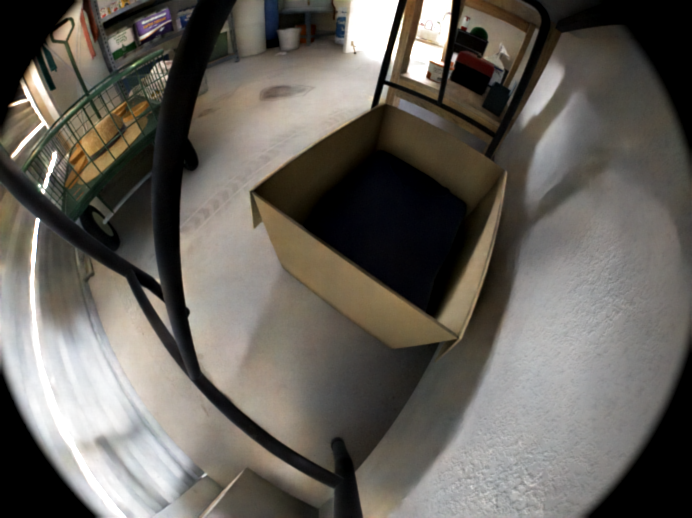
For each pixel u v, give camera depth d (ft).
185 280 1.572
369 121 1.435
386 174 1.568
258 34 4.520
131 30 1.548
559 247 0.691
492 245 0.887
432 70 2.105
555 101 1.033
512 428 0.406
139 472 0.391
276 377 1.320
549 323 0.559
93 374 0.699
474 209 1.620
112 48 1.452
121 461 0.348
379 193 1.457
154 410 0.987
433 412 0.921
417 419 0.999
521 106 1.547
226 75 4.013
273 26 4.930
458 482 0.391
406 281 1.152
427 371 1.367
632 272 0.228
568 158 0.773
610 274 0.328
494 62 3.046
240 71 4.117
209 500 0.572
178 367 1.225
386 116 1.543
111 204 1.886
